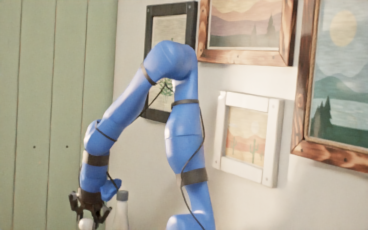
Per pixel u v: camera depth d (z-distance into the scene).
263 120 1.512
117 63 2.253
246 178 1.552
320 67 1.344
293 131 1.402
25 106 2.115
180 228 1.375
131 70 2.155
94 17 2.207
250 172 1.538
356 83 1.255
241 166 1.571
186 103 1.474
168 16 1.916
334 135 1.307
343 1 1.287
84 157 1.670
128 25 2.177
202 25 1.730
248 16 1.566
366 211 1.242
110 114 1.574
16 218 2.145
